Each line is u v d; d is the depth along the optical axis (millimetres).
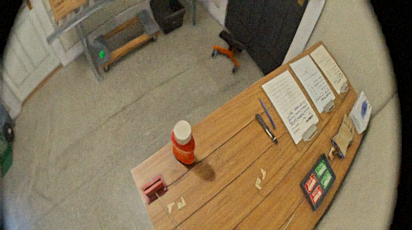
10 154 1519
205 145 751
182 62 1984
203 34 2148
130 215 1457
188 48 2058
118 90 1845
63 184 1490
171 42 2084
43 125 1683
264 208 677
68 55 1903
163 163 721
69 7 1143
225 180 709
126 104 1792
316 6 994
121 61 1977
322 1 923
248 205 680
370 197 417
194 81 1904
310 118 815
